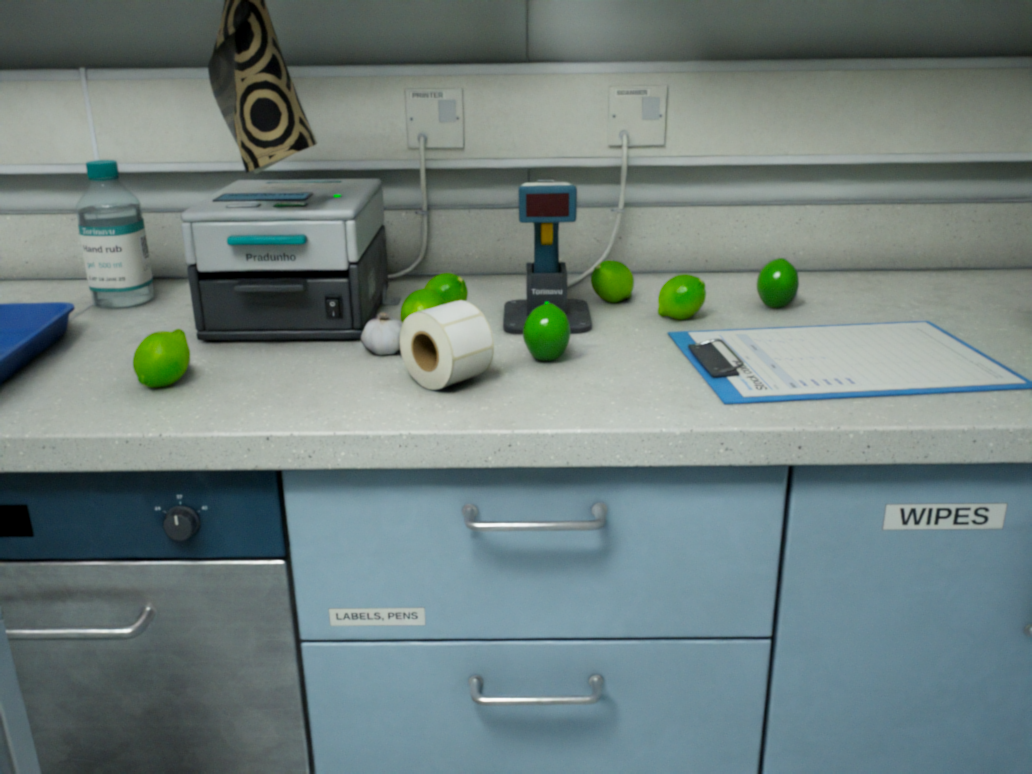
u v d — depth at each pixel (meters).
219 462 0.912
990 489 0.940
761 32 1.327
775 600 1.010
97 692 1.035
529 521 0.921
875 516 0.952
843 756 1.060
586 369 1.050
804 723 1.044
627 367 1.055
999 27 1.323
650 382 1.011
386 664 1.020
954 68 1.310
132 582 0.985
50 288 1.400
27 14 1.325
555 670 1.021
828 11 1.317
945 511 0.949
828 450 0.903
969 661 1.014
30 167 1.366
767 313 1.237
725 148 1.349
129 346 1.145
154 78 1.321
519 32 1.329
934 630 1.000
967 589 0.982
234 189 1.234
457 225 1.416
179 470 0.916
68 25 1.330
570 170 1.397
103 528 0.962
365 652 1.014
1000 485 0.939
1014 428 0.894
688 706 1.037
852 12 1.317
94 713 1.045
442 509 0.952
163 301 1.328
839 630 1.001
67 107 1.334
